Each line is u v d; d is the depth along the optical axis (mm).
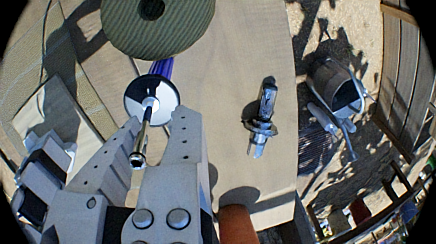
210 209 83
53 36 156
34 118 198
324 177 1656
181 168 61
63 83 189
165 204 51
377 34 901
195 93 228
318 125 1259
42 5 129
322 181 1691
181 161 76
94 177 73
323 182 1706
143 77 121
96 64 189
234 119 255
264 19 188
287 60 217
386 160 1790
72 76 189
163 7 121
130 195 322
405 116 899
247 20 187
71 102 199
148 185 57
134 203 337
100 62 189
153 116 138
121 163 90
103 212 55
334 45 944
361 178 1872
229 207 359
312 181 1653
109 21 109
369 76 1084
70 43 167
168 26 117
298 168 1488
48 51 164
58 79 180
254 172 320
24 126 201
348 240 1418
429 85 596
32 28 139
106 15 107
